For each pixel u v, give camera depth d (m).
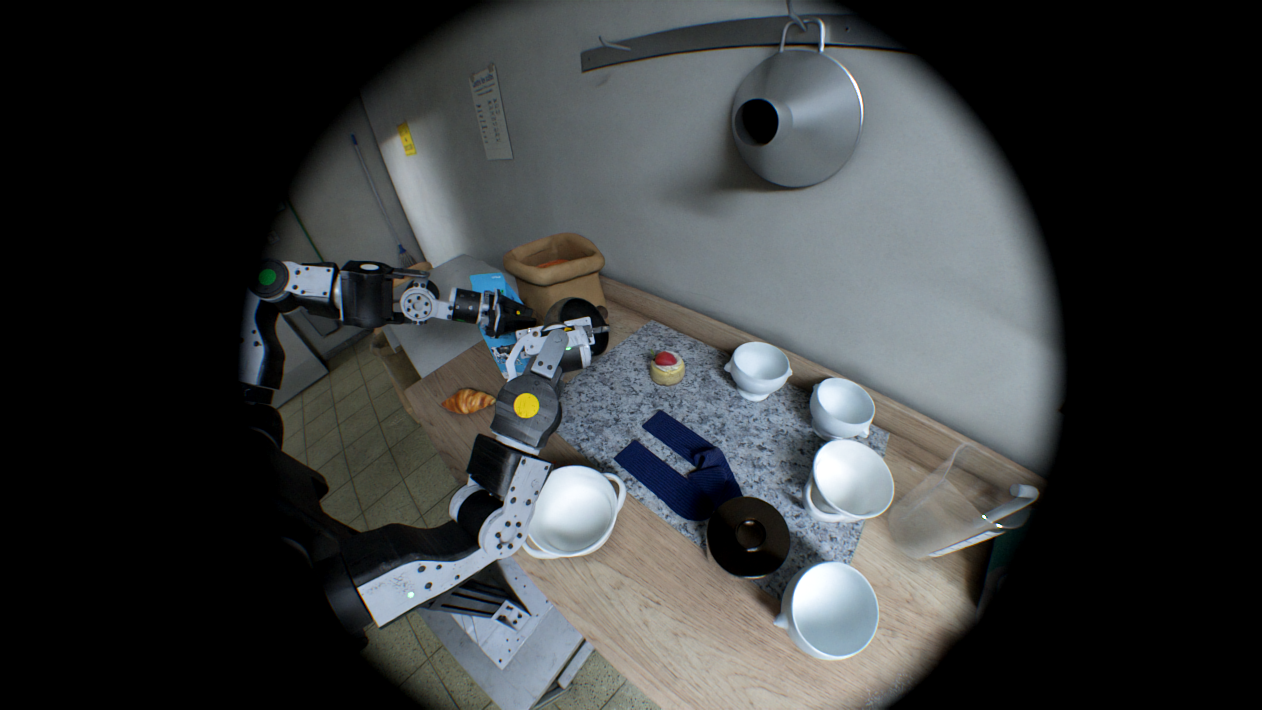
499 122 0.798
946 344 0.416
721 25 0.341
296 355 1.804
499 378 0.712
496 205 1.116
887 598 0.342
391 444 1.569
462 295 0.442
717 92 0.423
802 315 0.585
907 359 0.480
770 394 0.645
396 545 0.204
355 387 1.940
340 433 1.618
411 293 0.385
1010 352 0.344
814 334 0.590
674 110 0.488
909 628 0.305
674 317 0.797
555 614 0.657
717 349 0.758
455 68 0.758
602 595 0.384
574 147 0.691
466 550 0.249
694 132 0.495
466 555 0.246
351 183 1.822
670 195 0.616
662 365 0.647
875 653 0.292
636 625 0.354
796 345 0.635
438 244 2.023
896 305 0.447
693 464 0.532
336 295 0.325
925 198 0.332
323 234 1.819
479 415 0.630
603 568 0.412
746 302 0.659
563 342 0.325
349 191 1.839
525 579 0.711
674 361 0.647
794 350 0.646
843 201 0.413
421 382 0.711
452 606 0.466
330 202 1.758
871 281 0.455
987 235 0.298
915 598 0.333
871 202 0.386
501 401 0.294
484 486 0.292
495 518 0.267
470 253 1.635
